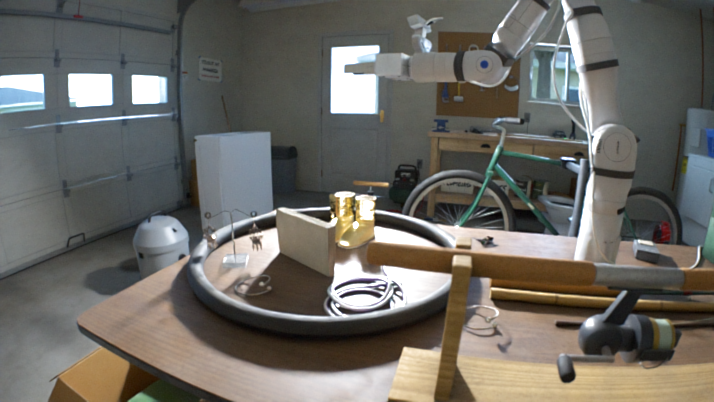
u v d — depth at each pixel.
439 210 3.812
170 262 1.822
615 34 3.113
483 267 0.330
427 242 0.875
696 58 2.823
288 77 4.349
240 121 4.652
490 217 3.573
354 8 3.905
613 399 0.312
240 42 4.391
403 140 4.118
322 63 4.182
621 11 3.020
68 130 2.233
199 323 0.500
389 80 3.988
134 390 1.020
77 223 2.391
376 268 0.726
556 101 3.599
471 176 1.803
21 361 1.060
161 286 0.600
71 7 2.007
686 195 2.581
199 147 2.470
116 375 0.950
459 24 3.619
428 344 0.476
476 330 0.506
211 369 0.402
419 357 0.426
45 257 2.078
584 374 0.364
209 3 3.666
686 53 2.858
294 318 0.481
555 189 3.723
